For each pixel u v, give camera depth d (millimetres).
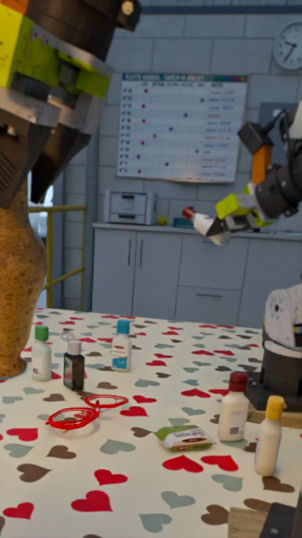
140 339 1174
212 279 4067
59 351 1051
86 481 578
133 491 564
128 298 4248
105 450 651
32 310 407
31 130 300
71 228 4592
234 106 4007
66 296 4824
